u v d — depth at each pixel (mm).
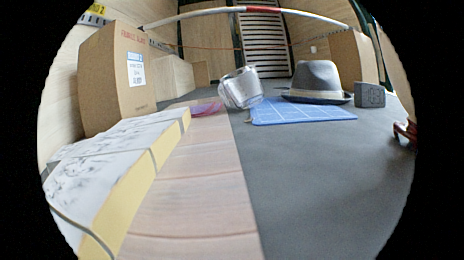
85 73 309
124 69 372
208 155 186
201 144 220
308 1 1255
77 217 53
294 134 217
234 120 322
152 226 91
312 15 806
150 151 154
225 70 2500
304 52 1968
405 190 55
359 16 628
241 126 280
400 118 212
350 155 140
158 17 1282
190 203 114
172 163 178
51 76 205
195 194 123
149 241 78
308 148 173
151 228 89
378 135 165
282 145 191
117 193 87
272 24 2171
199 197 120
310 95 390
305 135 209
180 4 2017
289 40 2263
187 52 2360
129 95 409
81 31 306
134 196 107
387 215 53
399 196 57
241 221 93
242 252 71
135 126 261
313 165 140
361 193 87
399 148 114
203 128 288
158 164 165
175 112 313
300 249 66
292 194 111
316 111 309
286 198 108
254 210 103
